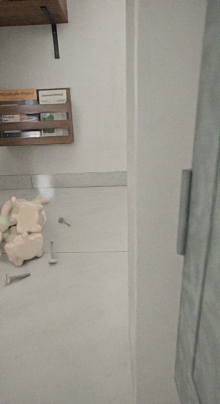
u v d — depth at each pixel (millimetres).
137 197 196
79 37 1103
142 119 175
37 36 1108
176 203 197
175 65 162
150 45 158
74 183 1341
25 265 619
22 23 1072
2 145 1183
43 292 516
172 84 166
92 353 375
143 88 167
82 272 580
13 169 1337
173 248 212
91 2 1057
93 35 1098
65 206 1047
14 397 322
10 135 1219
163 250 213
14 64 1152
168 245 211
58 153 1296
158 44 158
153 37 156
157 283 226
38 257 654
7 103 1186
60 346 389
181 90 167
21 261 609
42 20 1049
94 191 1253
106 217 907
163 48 158
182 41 157
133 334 263
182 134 177
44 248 700
